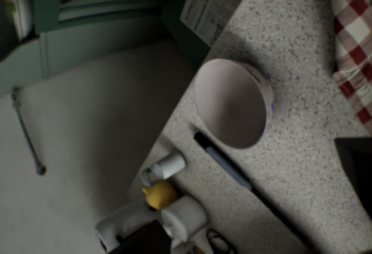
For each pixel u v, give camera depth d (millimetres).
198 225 471
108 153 964
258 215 360
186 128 417
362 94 173
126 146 1004
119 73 1157
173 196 517
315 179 253
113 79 1130
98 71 1122
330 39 179
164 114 1137
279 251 350
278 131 272
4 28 1002
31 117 905
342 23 148
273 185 311
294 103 241
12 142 829
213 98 293
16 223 706
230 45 275
